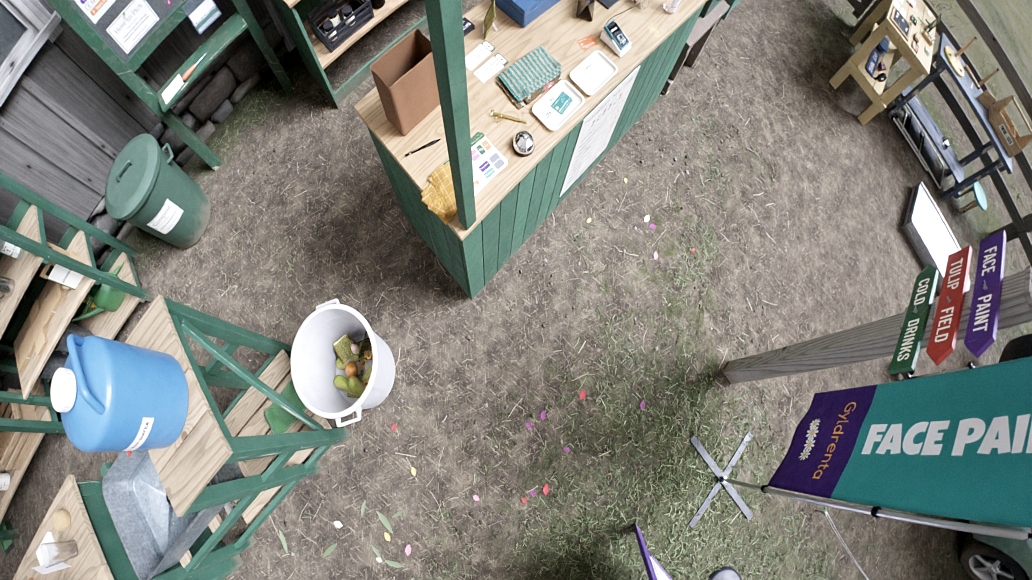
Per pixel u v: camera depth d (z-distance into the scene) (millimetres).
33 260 1252
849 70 2292
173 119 1820
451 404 2019
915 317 823
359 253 2189
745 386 2026
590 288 2146
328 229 2221
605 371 2052
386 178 2287
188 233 2093
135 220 1707
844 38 2693
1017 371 573
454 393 2031
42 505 1787
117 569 1058
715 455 1945
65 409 588
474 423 1996
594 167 2302
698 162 2323
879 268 2185
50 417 1726
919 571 1692
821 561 1781
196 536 1268
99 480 1216
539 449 1971
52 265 1483
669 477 1931
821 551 1795
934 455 773
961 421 722
